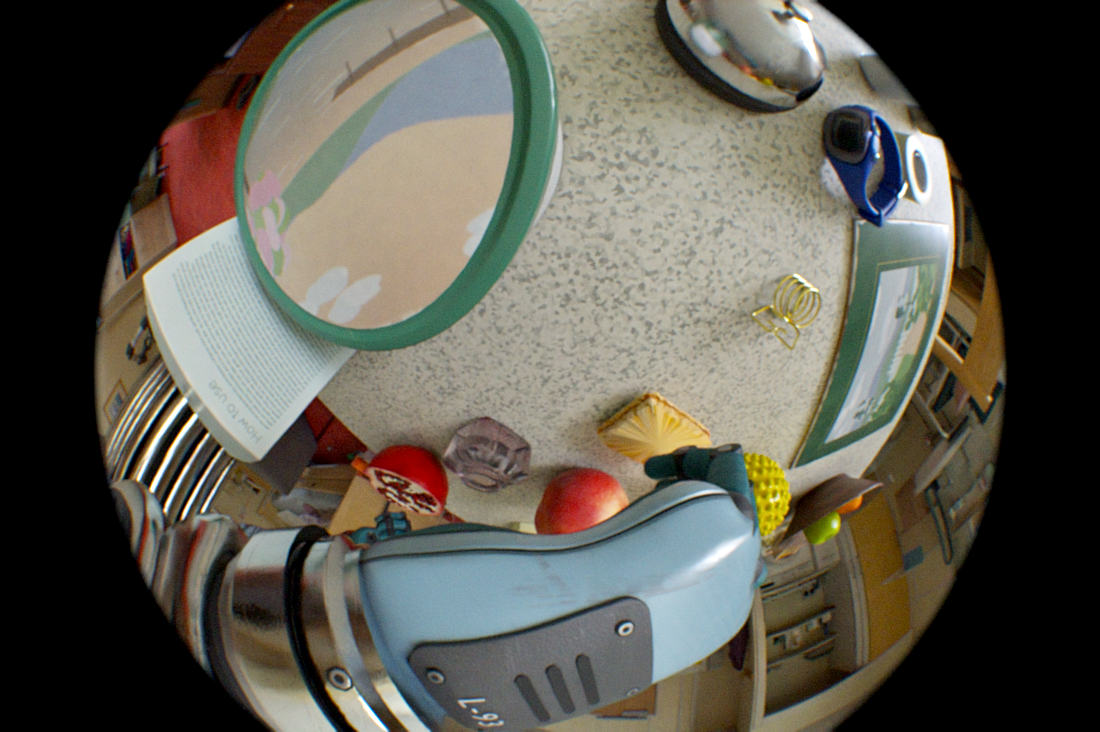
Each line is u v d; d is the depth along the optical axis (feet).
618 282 0.453
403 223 0.184
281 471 3.121
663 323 0.492
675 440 0.609
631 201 0.362
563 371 0.592
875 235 0.242
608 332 0.519
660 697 3.773
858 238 0.268
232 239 0.197
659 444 0.624
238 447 0.236
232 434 0.211
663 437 0.607
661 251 0.407
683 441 0.609
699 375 0.559
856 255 0.291
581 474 0.718
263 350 0.284
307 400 0.366
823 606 3.325
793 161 0.246
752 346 0.494
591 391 0.620
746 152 0.267
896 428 2.802
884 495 3.229
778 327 0.454
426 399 0.701
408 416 0.763
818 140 0.195
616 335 0.521
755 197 0.312
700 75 0.185
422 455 0.758
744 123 0.235
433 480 0.725
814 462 0.767
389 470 0.663
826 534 0.786
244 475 4.550
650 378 0.579
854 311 0.366
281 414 0.309
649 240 0.399
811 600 3.804
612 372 0.580
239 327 0.237
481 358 0.591
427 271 0.212
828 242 0.312
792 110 0.181
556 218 0.394
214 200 1.705
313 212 0.171
